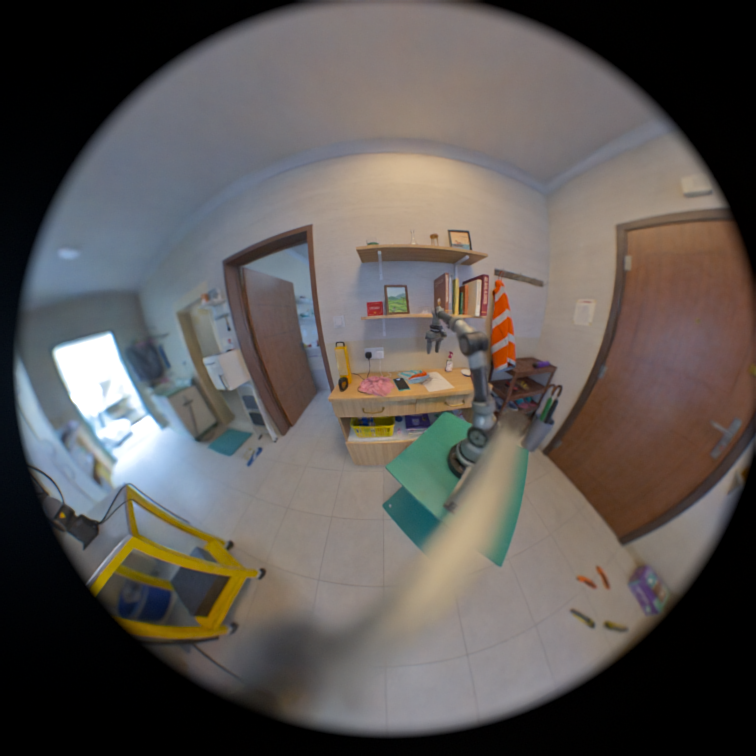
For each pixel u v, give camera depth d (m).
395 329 0.932
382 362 1.022
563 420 0.708
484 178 0.469
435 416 1.096
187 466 0.594
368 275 0.789
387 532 0.572
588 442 0.461
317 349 2.188
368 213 0.622
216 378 0.788
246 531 0.394
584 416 0.534
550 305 0.799
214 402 1.206
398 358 1.014
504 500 0.060
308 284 2.353
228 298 0.739
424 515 0.653
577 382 0.617
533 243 0.644
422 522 0.611
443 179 0.508
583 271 0.443
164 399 0.607
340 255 0.727
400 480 0.421
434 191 0.553
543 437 0.816
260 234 0.595
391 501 0.768
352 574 0.332
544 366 0.834
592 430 0.452
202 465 0.693
